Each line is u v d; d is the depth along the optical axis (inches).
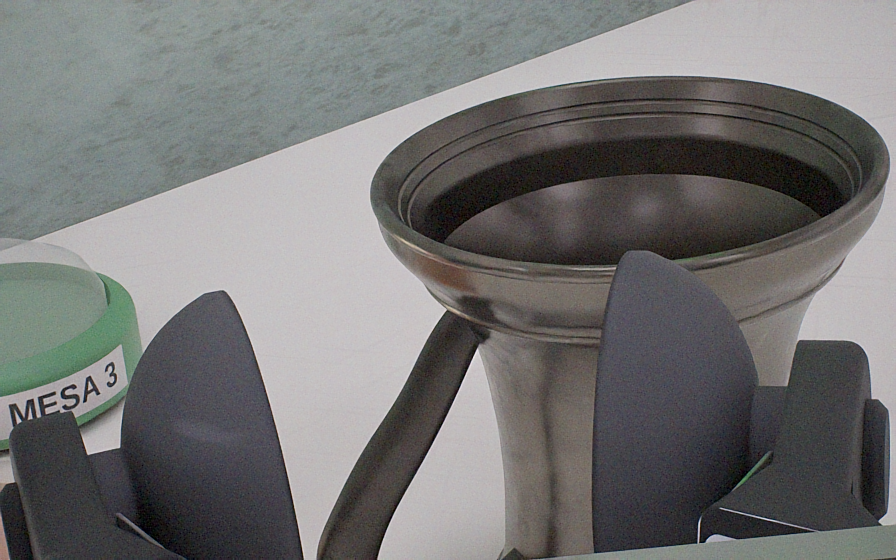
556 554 21.25
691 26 39.03
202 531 8.01
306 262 31.13
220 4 36.39
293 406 27.15
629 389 7.97
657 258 8.55
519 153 22.56
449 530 24.12
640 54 37.91
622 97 22.84
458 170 22.11
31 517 7.80
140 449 8.26
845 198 20.60
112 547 7.46
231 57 36.80
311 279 30.58
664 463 7.96
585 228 22.77
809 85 35.76
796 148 21.84
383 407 26.90
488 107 22.56
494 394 21.25
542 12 40.95
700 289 8.48
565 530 21.07
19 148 34.71
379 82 38.93
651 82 22.82
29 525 7.91
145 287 30.85
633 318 8.12
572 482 20.76
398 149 21.62
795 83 35.90
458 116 22.36
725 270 18.71
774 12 39.31
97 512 7.69
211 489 7.97
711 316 8.36
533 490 21.20
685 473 7.99
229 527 7.96
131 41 35.49
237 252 31.68
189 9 36.03
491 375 21.05
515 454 21.27
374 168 34.19
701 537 7.43
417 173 21.64
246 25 36.83
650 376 8.01
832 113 21.57
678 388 8.04
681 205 22.69
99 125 35.52
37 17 34.31
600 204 22.81
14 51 34.21
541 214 22.66
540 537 21.36
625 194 22.82
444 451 25.75
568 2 41.29
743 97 22.42
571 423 20.39
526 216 22.59
